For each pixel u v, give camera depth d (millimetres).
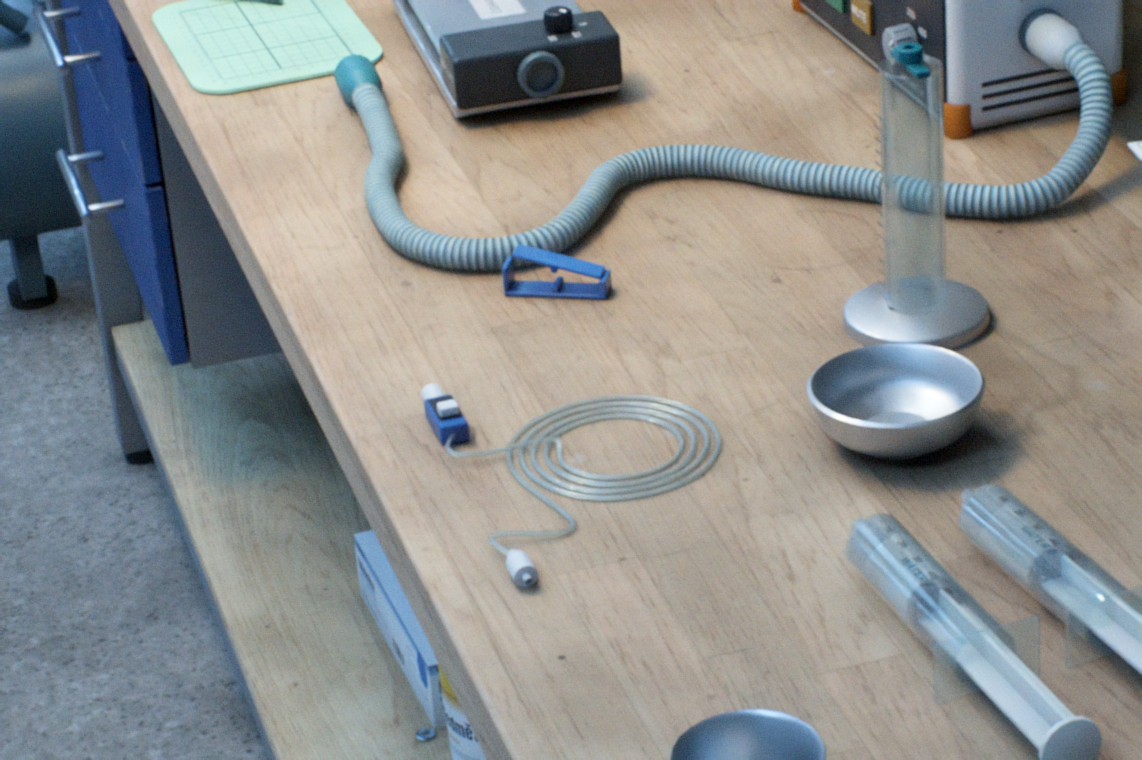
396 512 1546
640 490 1547
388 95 2033
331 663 2727
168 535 3304
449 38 1979
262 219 1872
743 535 1501
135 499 3379
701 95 1995
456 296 1759
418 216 1860
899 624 1421
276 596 2834
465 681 1427
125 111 2776
